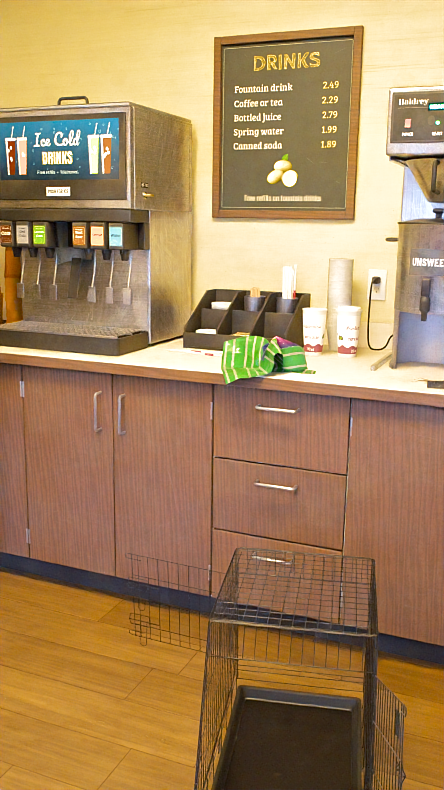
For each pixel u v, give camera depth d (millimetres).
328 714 2190
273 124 2974
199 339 2874
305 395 2380
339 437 2364
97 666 2421
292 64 2901
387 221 2884
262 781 1920
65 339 2757
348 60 2820
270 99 2959
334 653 2517
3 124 2791
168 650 2519
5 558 3091
